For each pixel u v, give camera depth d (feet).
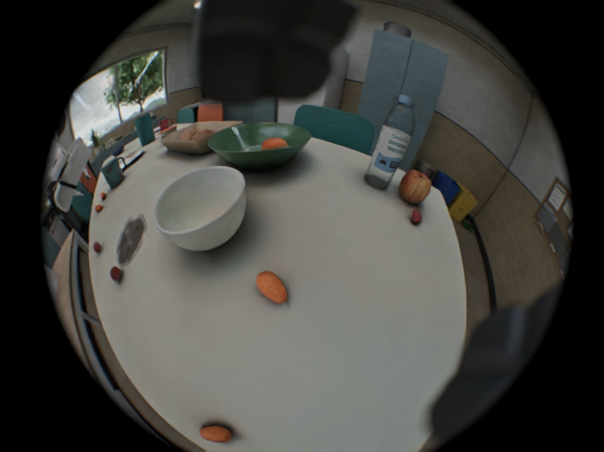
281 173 1.032
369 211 0.868
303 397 0.253
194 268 0.508
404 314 0.470
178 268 0.488
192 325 0.358
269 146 0.990
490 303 2.231
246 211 0.756
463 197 4.360
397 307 0.493
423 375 0.262
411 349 0.360
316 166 1.158
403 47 1.890
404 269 0.619
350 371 0.326
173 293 0.413
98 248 0.325
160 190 0.798
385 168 0.919
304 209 0.812
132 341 0.188
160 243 0.540
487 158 3.209
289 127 1.235
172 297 0.401
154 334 0.269
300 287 0.533
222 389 0.224
